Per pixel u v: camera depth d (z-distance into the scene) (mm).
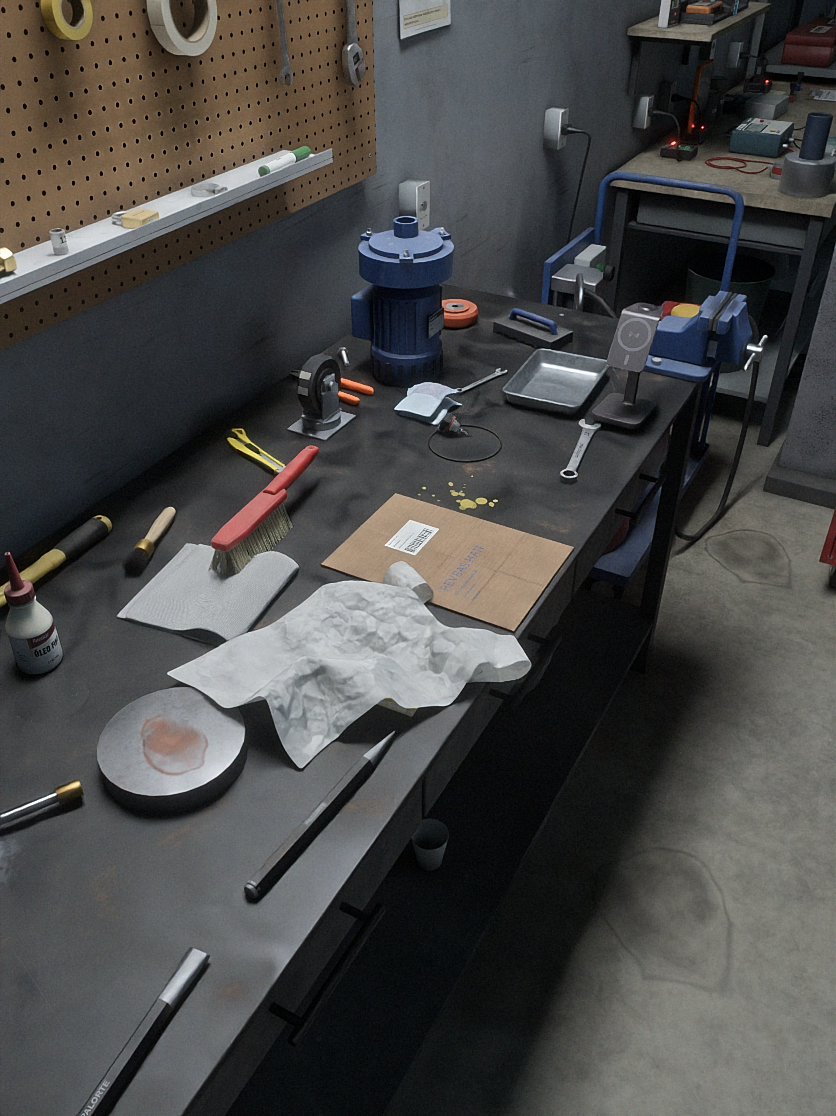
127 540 1413
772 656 2538
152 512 1472
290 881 949
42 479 1387
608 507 1483
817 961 1846
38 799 1003
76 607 1289
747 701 2405
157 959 883
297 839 970
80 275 1312
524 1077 1672
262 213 1617
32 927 909
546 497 1506
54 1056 812
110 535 1423
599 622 2372
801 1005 1776
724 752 2270
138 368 1495
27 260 1188
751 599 2729
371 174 1877
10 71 1131
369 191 1929
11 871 958
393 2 1813
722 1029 1740
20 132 1166
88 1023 835
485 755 2026
